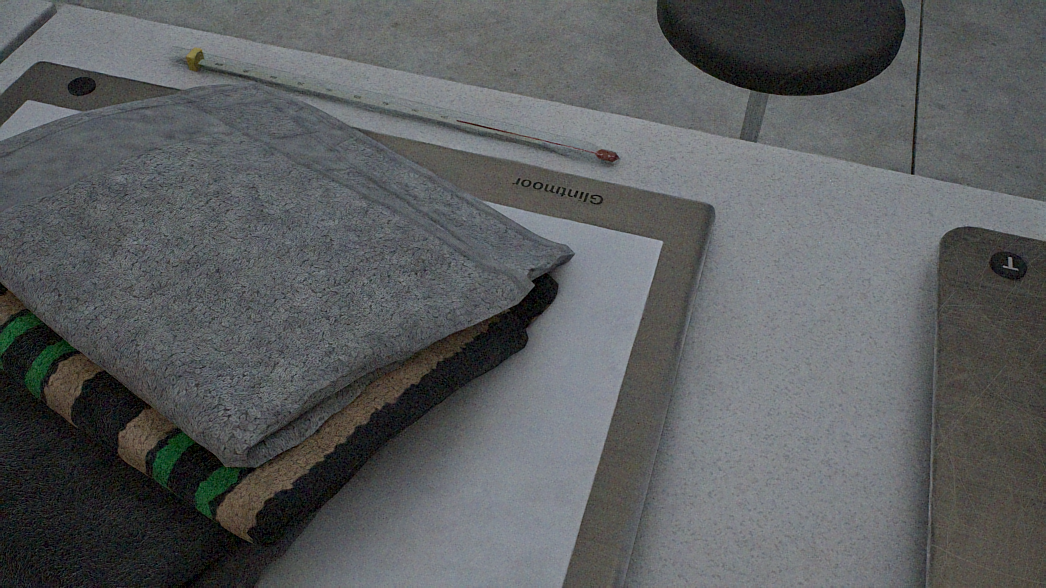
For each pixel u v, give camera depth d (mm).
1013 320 491
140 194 450
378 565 396
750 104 1482
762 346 503
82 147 472
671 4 1334
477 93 636
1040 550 409
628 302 491
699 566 423
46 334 409
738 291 527
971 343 481
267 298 408
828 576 421
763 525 436
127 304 400
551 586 392
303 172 490
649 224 529
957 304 497
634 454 434
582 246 516
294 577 392
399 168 540
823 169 594
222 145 496
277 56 658
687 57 1317
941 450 440
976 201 578
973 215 570
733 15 1311
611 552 403
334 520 409
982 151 2010
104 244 425
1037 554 407
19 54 654
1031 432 447
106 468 388
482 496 418
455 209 515
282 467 366
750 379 489
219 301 406
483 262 452
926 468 457
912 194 581
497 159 562
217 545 367
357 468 390
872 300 525
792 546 430
